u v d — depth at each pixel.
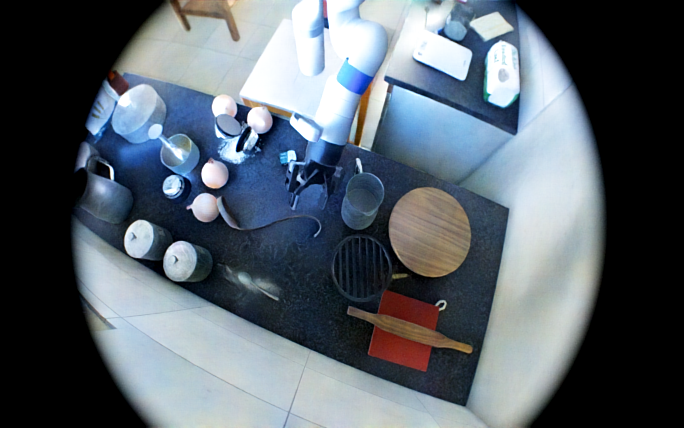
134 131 0.702
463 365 0.632
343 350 0.637
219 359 0.365
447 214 0.692
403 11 2.081
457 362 0.634
